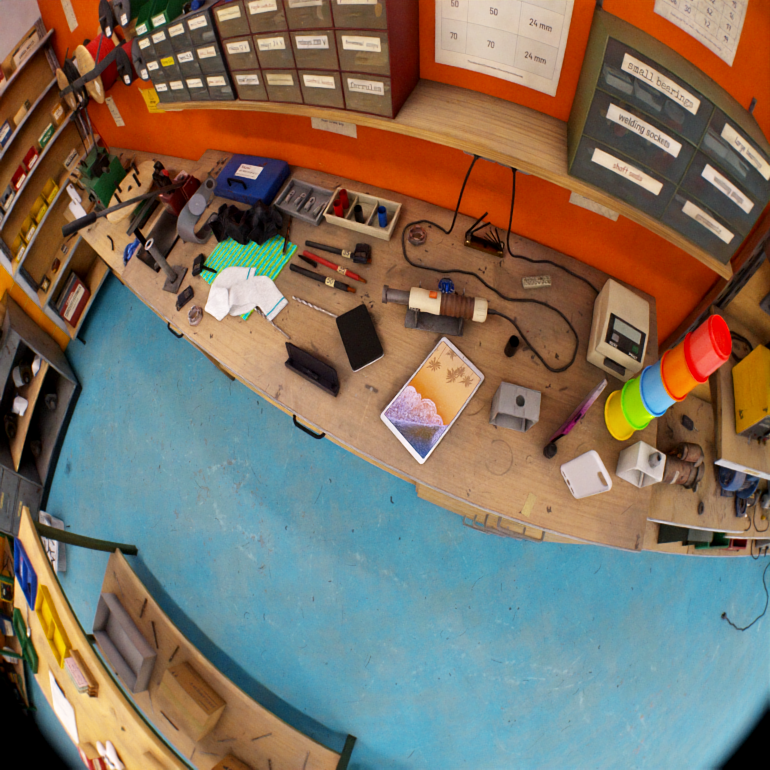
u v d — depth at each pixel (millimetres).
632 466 488
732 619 569
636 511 497
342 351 725
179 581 1116
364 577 1188
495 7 471
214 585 1134
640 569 1011
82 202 1340
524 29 477
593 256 777
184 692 604
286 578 1181
